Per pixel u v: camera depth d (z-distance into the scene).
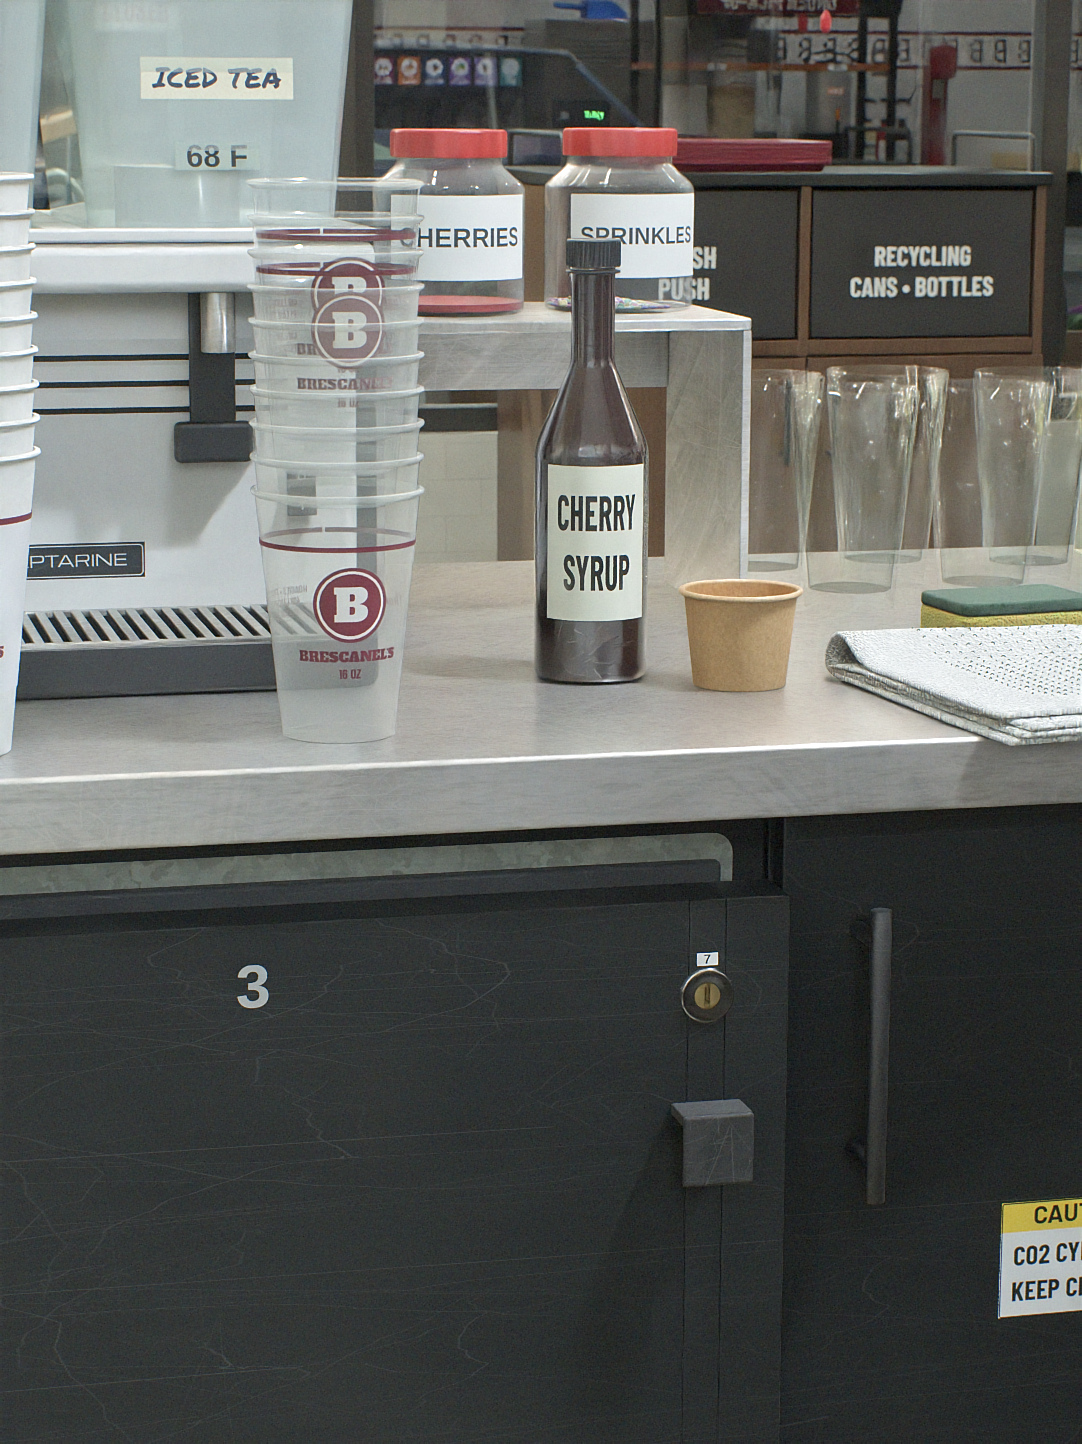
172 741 1.803
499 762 1.765
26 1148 1.754
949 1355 1.945
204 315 1.996
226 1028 1.768
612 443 1.953
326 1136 1.793
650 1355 1.863
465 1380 1.839
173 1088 1.767
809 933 1.874
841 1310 1.923
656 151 2.205
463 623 2.201
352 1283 1.812
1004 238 6.633
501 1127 1.816
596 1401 1.860
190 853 1.800
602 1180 1.836
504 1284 1.834
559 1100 1.821
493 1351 1.839
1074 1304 1.958
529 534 6.726
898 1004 1.896
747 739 1.818
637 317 2.177
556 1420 1.856
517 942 1.798
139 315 2.033
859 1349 1.930
